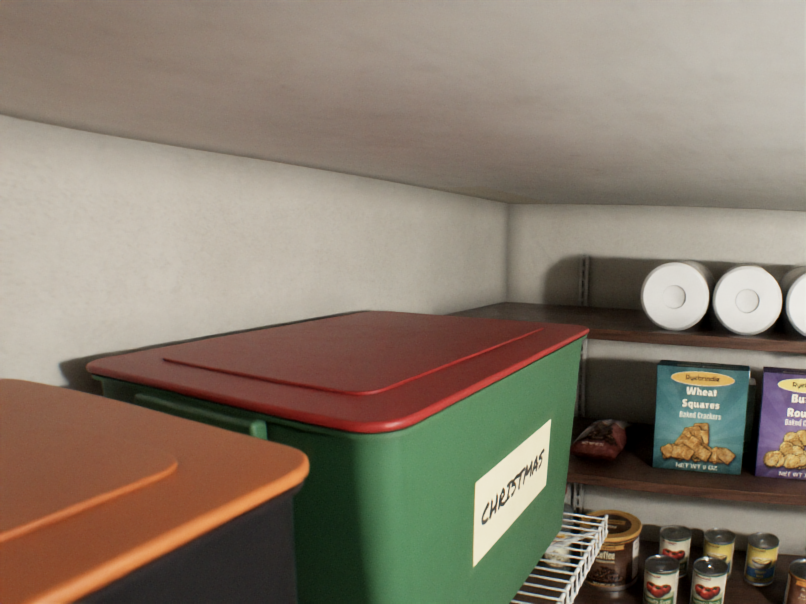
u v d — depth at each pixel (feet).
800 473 3.282
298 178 2.234
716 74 0.994
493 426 1.546
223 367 1.296
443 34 0.814
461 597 1.426
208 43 0.755
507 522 1.724
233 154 1.841
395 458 1.078
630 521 3.931
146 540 0.508
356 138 1.666
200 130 1.391
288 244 2.213
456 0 0.687
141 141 1.472
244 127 1.402
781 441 3.298
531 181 2.892
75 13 0.619
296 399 1.112
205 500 0.620
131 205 1.463
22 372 1.194
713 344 3.099
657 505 4.486
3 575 0.434
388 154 2.003
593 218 4.394
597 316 3.808
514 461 1.732
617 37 0.831
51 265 1.246
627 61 0.948
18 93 0.962
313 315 2.401
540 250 4.513
